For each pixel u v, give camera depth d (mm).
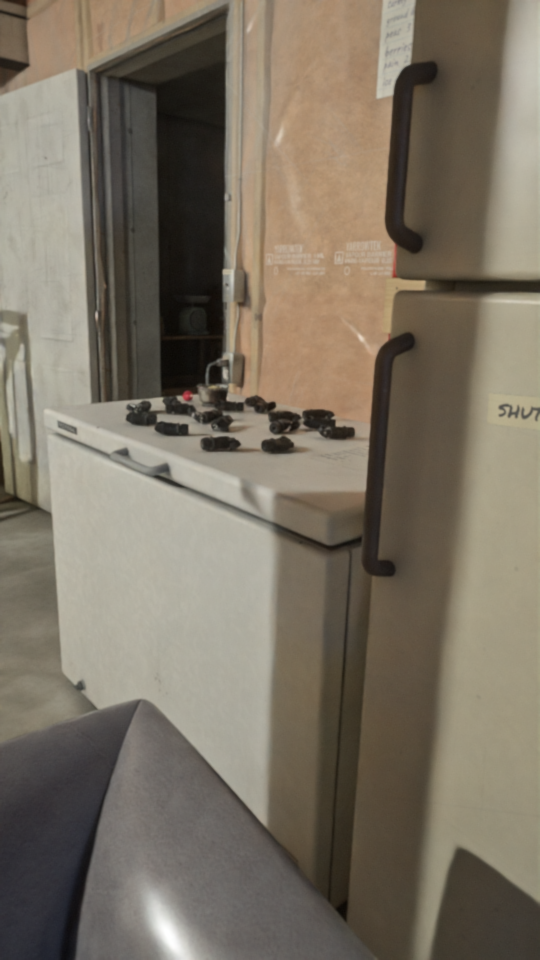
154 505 1480
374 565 869
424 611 873
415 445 843
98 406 1911
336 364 1990
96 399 3167
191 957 529
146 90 2987
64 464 1823
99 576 1762
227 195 2222
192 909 556
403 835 967
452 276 769
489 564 787
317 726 1164
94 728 750
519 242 699
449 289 843
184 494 1383
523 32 663
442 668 865
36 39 3122
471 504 793
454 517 814
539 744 773
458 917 911
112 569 1695
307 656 1154
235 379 2314
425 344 808
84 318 3059
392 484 881
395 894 1000
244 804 642
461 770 867
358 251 1859
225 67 3217
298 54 1919
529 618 758
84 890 647
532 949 825
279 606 1192
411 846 958
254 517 1238
